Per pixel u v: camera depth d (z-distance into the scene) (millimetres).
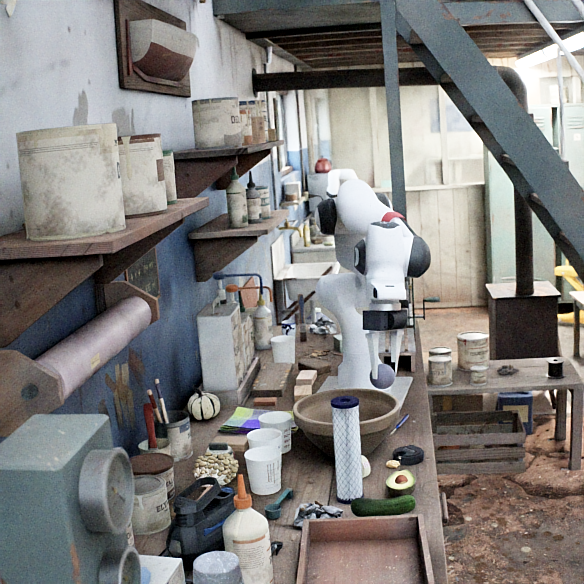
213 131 2614
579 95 6805
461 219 7132
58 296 1399
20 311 1414
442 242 7192
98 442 908
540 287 4700
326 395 2292
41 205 1361
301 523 1753
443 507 2059
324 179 6695
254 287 2843
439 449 3902
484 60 3406
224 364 2570
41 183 1352
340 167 10059
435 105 9766
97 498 837
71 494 820
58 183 1348
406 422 2354
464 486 3764
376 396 2263
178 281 2785
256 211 3068
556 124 6542
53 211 1358
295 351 3183
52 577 824
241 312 3126
